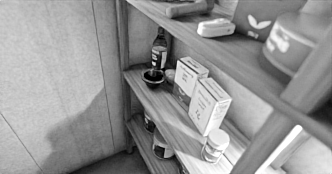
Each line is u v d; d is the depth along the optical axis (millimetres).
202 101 644
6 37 670
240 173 374
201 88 634
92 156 1358
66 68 855
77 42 809
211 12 576
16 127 904
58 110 969
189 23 471
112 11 806
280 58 286
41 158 1111
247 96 677
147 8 537
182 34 416
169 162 1038
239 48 380
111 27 847
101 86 1019
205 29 395
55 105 942
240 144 676
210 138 545
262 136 303
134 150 1537
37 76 809
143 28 936
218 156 574
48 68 813
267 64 312
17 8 637
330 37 195
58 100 934
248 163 347
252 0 395
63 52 804
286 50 275
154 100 815
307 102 231
